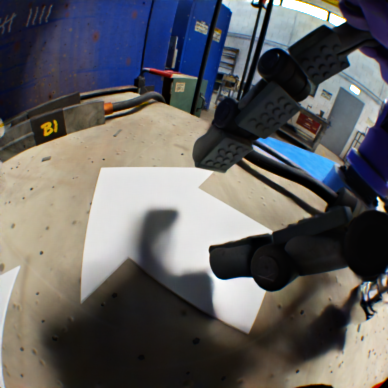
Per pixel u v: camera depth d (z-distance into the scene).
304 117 2.691
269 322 0.060
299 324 0.057
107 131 0.164
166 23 0.260
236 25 4.029
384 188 0.140
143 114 0.215
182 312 0.061
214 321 0.060
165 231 0.090
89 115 0.155
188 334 0.054
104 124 0.176
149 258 0.077
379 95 2.017
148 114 0.218
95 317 0.050
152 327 0.054
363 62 1.892
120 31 0.213
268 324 0.059
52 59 0.157
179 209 0.103
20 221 0.068
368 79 2.079
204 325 0.058
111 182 0.108
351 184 0.199
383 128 0.130
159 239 0.085
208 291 0.069
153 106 0.250
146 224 0.091
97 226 0.082
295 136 3.076
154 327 0.054
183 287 0.069
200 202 0.111
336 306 0.059
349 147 3.596
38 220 0.074
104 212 0.090
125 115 0.204
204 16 1.768
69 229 0.077
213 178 0.135
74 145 0.135
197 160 0.071
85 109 0.147
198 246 0.087
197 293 0.068
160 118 0.212
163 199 0.107
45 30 0.105
